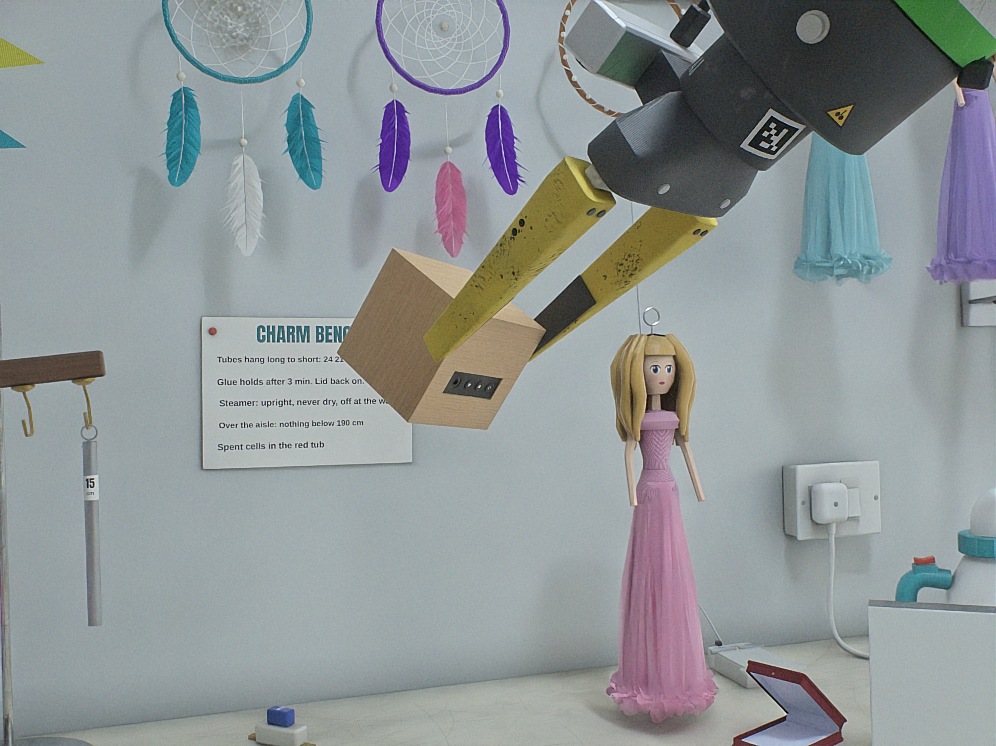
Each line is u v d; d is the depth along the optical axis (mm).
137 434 964
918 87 381
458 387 528
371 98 1031
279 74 950
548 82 1087
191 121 923
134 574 962
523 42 1079
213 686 983
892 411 1213
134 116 964
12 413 932
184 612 975
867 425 1203
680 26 463
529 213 444
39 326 939
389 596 1034
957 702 795
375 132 1032
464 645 1057
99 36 956
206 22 984
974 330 1249
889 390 1212
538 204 439
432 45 1050
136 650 962
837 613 1189
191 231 979
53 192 943
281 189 1004
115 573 957
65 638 944
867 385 1203
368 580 1027
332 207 1019
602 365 1104
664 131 417
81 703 948
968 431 1245
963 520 1243
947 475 1236
